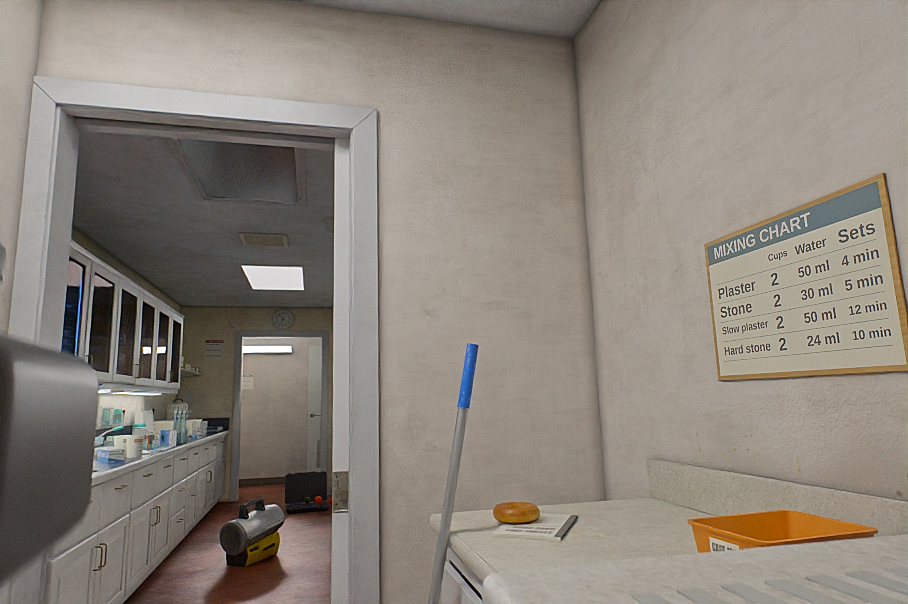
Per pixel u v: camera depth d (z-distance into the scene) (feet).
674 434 4.820
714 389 4.351
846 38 3.322
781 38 3.780
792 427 3.649
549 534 3.711
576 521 4.175
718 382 4.310
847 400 3.281
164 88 5.502
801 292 3.569
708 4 4.484
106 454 11.061
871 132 3.164
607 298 5.937
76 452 0.276
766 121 3.892
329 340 25.285
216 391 23.842
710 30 4.456
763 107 3.920
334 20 6.101
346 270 5.852
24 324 4.890
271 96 5.797
